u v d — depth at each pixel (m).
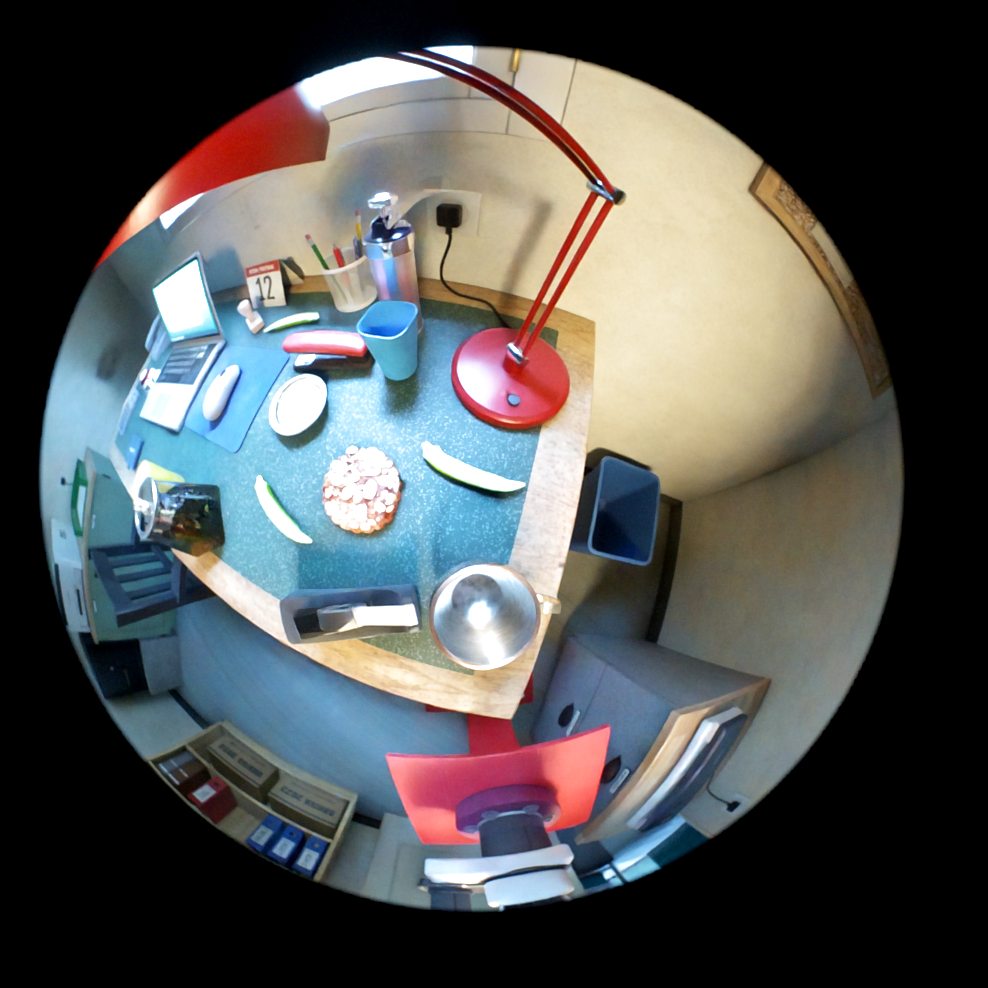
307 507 0.305
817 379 0.181
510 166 0.183
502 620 0.276
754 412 0.396
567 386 0.350
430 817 0.187
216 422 0.323
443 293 0.409
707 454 0.644
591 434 0.813
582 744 0.247
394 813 0.594
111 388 0.352
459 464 0.317
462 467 0.317
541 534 0.314
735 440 0.519
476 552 0.305
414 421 0.341
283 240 0.320
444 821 0.184
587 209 0.135
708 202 0.103
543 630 0.285
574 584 1.014
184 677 0.655
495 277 0.396
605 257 0.287
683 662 0.573
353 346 0.318
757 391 0.342
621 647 0.783
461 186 0.229
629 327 0.398
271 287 0.360
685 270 0.234
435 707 0.838
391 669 0.262
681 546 0.965
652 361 0.448
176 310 0.264
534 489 0.328
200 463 0.306
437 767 0.231
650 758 0.231
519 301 0.413
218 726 0.526
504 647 0.228
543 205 0.236
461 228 0.300
